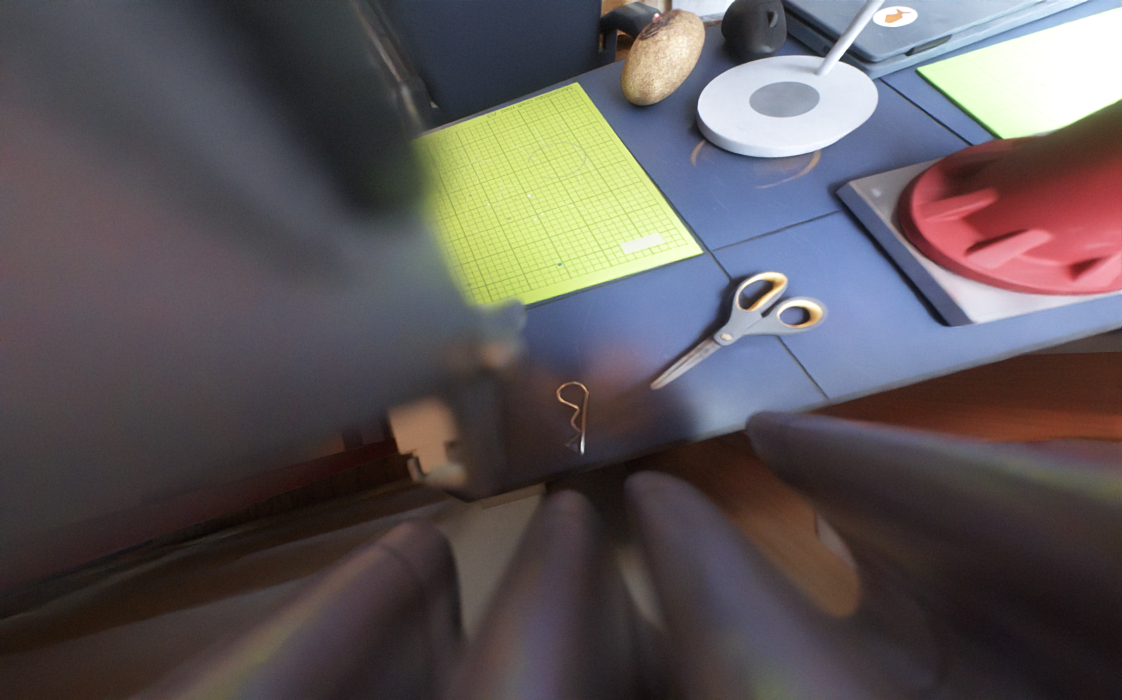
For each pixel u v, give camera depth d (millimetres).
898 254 215
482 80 534
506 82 548
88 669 298
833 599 140
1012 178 174
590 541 103
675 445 213
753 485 256
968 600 70
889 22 256
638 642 100
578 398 231
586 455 219
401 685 93
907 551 76
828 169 252
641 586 191
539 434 228
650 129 292
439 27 450
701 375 222
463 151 319
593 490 388
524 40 490
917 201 205
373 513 627
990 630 72
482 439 73
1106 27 245
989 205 183
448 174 313
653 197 267
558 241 270
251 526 909
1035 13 249
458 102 561
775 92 261
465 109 577
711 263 245
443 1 424
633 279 251
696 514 89
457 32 460
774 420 118
